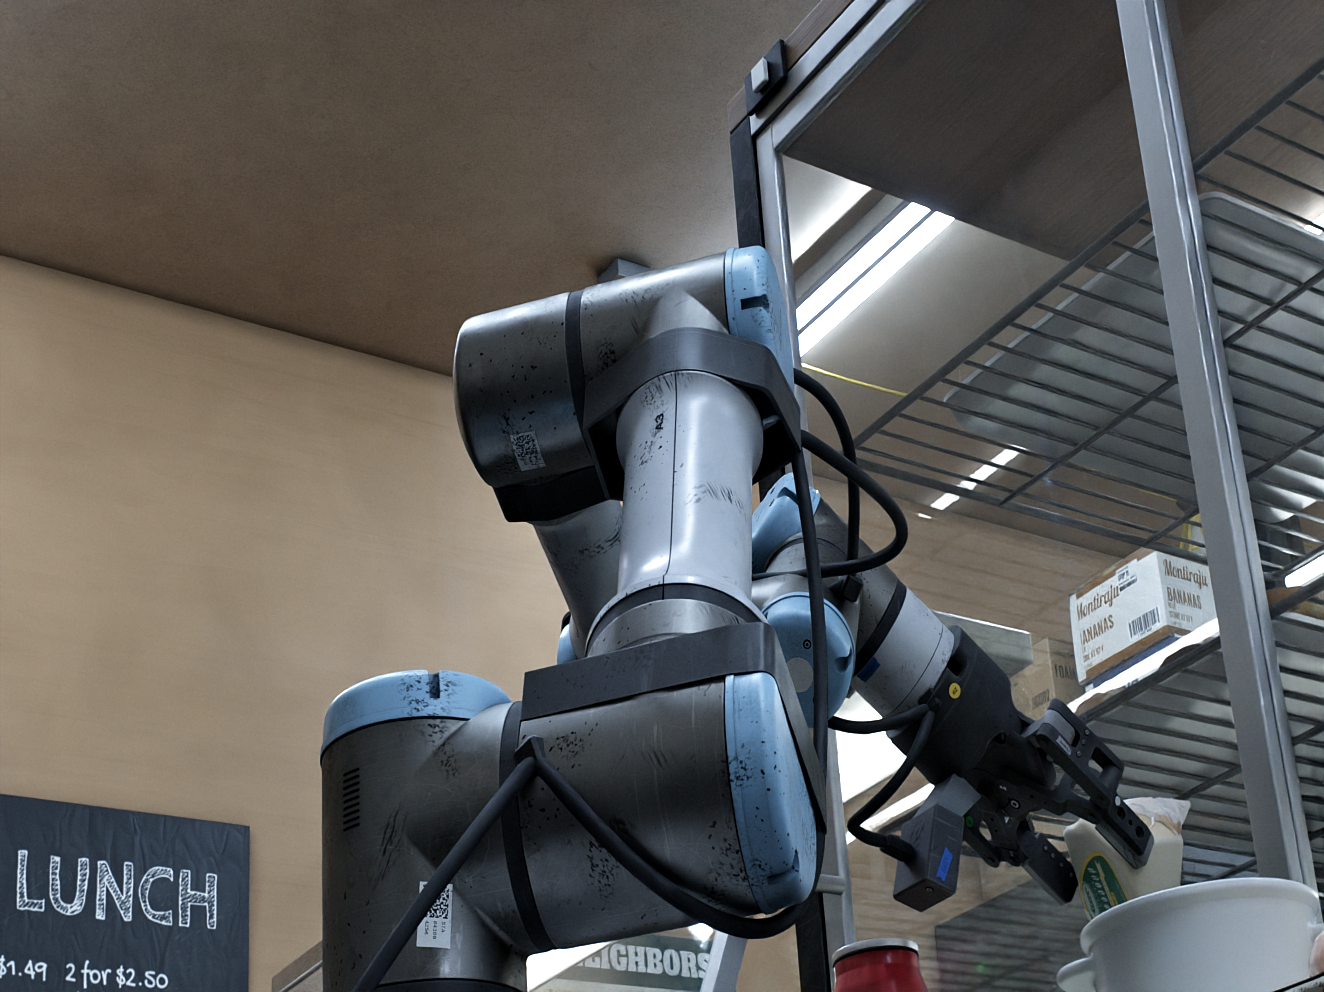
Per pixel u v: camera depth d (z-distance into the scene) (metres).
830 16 1.836
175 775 4.818
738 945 1.681
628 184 4.983
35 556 4.792
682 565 0.908
